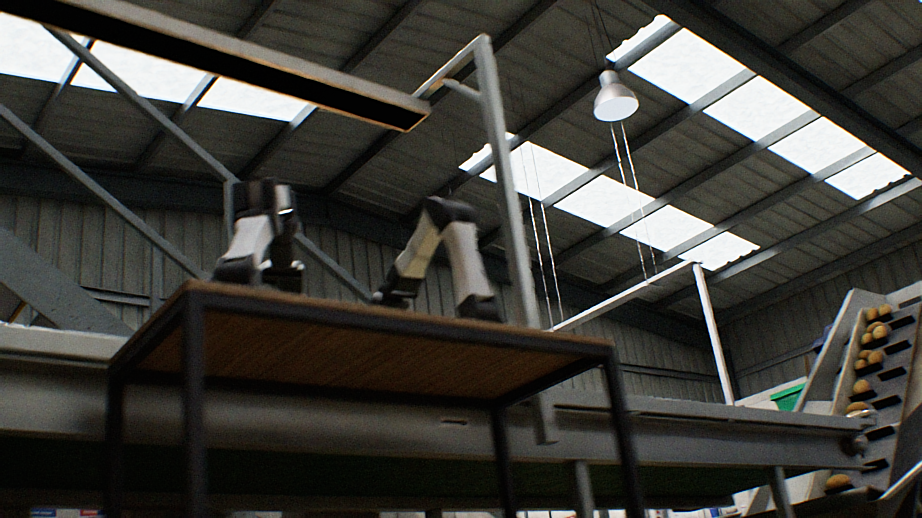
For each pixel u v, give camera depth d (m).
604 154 12.357
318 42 9.537
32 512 5.721
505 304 14.397
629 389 15.455
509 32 10.034
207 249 11.411
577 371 1.902
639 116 11.579
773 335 16.668
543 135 11.878
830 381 4.874
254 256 1.661
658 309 16.398
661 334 16.471
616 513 9.920
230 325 1.491
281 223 1.906
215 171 4.173
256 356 1.643
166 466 2.016
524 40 10.259
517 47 10.372
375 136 11.721
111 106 9.761
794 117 11.736
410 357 1.755
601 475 2.806
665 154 12.402
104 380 1.685
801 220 14.056
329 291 12.347
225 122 10.599
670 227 14.172
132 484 2.144
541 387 1.981
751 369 16.876
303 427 1.914
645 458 2.553
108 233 10.640
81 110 9.699
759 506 4.021
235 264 1.623
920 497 5.033
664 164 12.563
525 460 2.252
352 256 12.869
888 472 3.976
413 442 2.076
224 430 1.798
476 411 2.233
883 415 4.349
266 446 1.807
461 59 2.777
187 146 4.124
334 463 2.183
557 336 1.766
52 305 3.470
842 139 12.205
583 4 9.779
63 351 1.602
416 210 13.305
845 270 15.713
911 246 14.846
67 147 10.317
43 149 3.667
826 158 12.602
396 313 1.552
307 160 11.920
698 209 13.660
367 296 4.420
